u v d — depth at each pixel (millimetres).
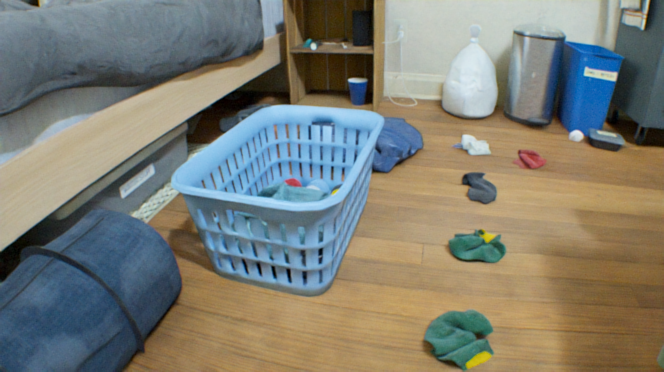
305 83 2074
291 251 738
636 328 664
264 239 741
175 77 1105
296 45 1864
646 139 1568
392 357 669
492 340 686
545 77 1580
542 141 1533
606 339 653
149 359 656
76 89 774
